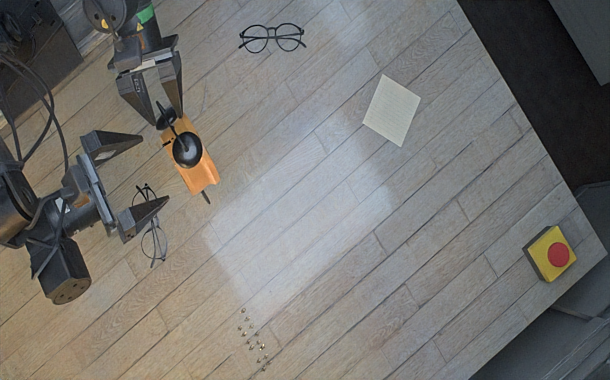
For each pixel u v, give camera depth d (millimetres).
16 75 1225
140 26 878
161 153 1255
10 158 826
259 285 1244
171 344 1239
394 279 1244
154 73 1262
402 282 1244
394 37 1265
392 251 1246
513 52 2142
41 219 862
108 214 901
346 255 1246
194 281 1244
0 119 1238
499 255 1246
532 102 2135
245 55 1263
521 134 1256
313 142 1256
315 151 1255
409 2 1268
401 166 1254
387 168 1253
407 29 1265
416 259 1246
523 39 2144
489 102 1259
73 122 1258
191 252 1247
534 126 2132
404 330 1240
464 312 1241
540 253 1192
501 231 1248
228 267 1245
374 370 1237
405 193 1251
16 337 1240
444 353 1238
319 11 1267
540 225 1248
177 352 1238
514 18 2147
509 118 1257
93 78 1262
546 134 2130
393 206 1250
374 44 1264
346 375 1236
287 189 1252
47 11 1230
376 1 1268
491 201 1250
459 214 1249
